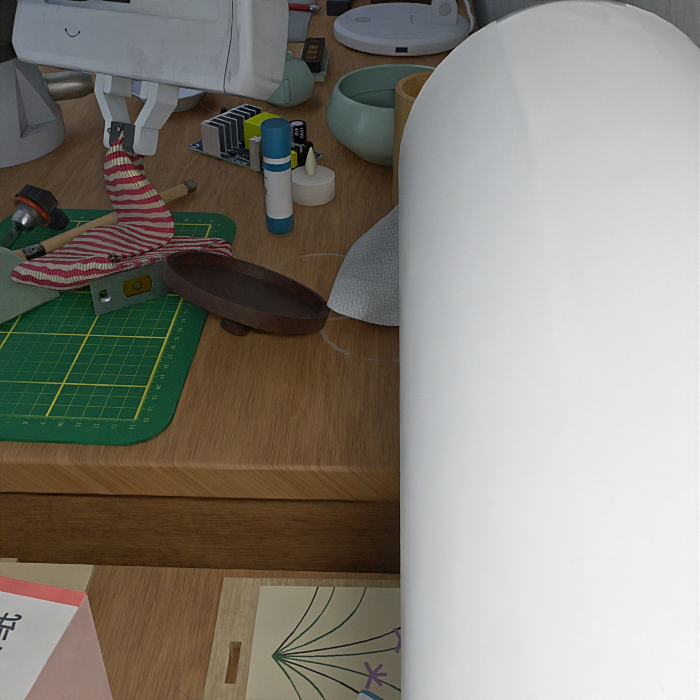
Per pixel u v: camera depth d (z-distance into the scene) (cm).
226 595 48.2
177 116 89.5
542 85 20.6
